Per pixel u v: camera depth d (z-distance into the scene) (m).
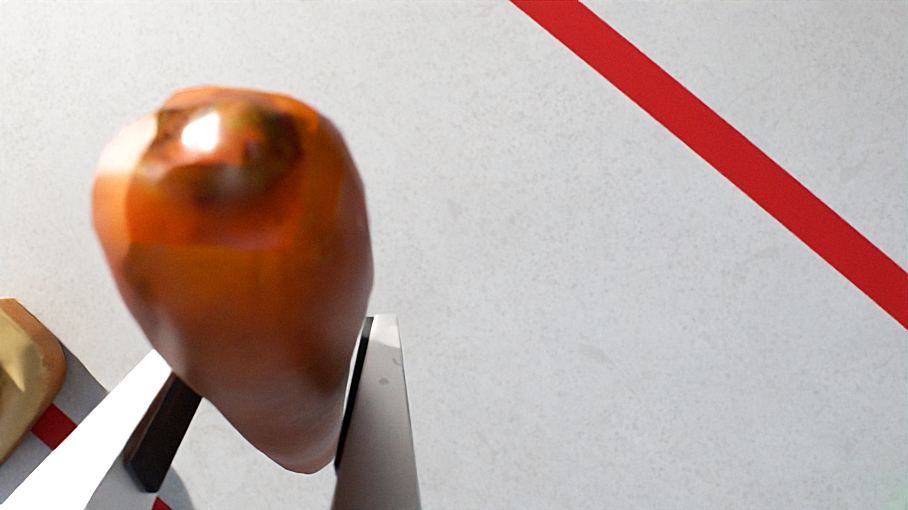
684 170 0.333
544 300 0.342
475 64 0.336
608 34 0.330
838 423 0.336
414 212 0.343
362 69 0.340
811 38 0.324
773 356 0.336
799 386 0.336
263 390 0.065
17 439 0.340
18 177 0.356
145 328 0.056
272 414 0.076
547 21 0.332
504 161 0.338
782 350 0.336
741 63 0.327
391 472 0.076
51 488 0.076
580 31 0.331
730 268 0.335
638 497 0.346
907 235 0.328
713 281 0.336
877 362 0.333
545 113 0.335
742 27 0.326
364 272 0.062
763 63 0.327
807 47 0.325
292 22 0.341
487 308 0.344
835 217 0.329
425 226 0.343
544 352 0.344
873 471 0.337
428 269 0.345
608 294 0.340
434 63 0.337
